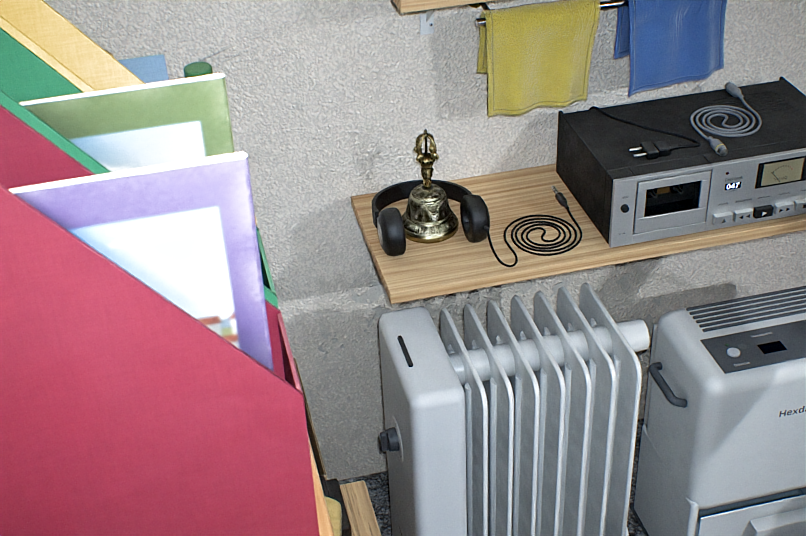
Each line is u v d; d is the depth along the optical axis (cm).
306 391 213.6
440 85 185.2
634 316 222.9
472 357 176.9
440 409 166.3
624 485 185.8
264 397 65.8
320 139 185.4
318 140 185.4
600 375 175.9
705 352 184.8
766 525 198.0
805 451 192.2
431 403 165.5
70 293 59.0
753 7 191.2
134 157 67.9
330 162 188.1
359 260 200.2
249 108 179.4
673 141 177.7
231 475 68.5
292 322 204.1
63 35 80.3
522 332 184.6
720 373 180.6
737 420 183.9
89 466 65.5
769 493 196.5
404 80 183.2
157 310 60.8
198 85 65.6
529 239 178.9
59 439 63.9
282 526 71.8
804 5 193.3
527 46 171.5
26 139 62.6
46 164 63.6
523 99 175.5
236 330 64.9
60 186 55.9
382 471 229.6
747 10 191.2
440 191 179.1
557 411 173.4
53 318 59.6
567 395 179.4
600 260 175.3
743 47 195.0
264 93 178.6
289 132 183.4
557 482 180.3
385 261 176.1
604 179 172.5
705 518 195.9
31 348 60.2
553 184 192.8
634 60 177.0
